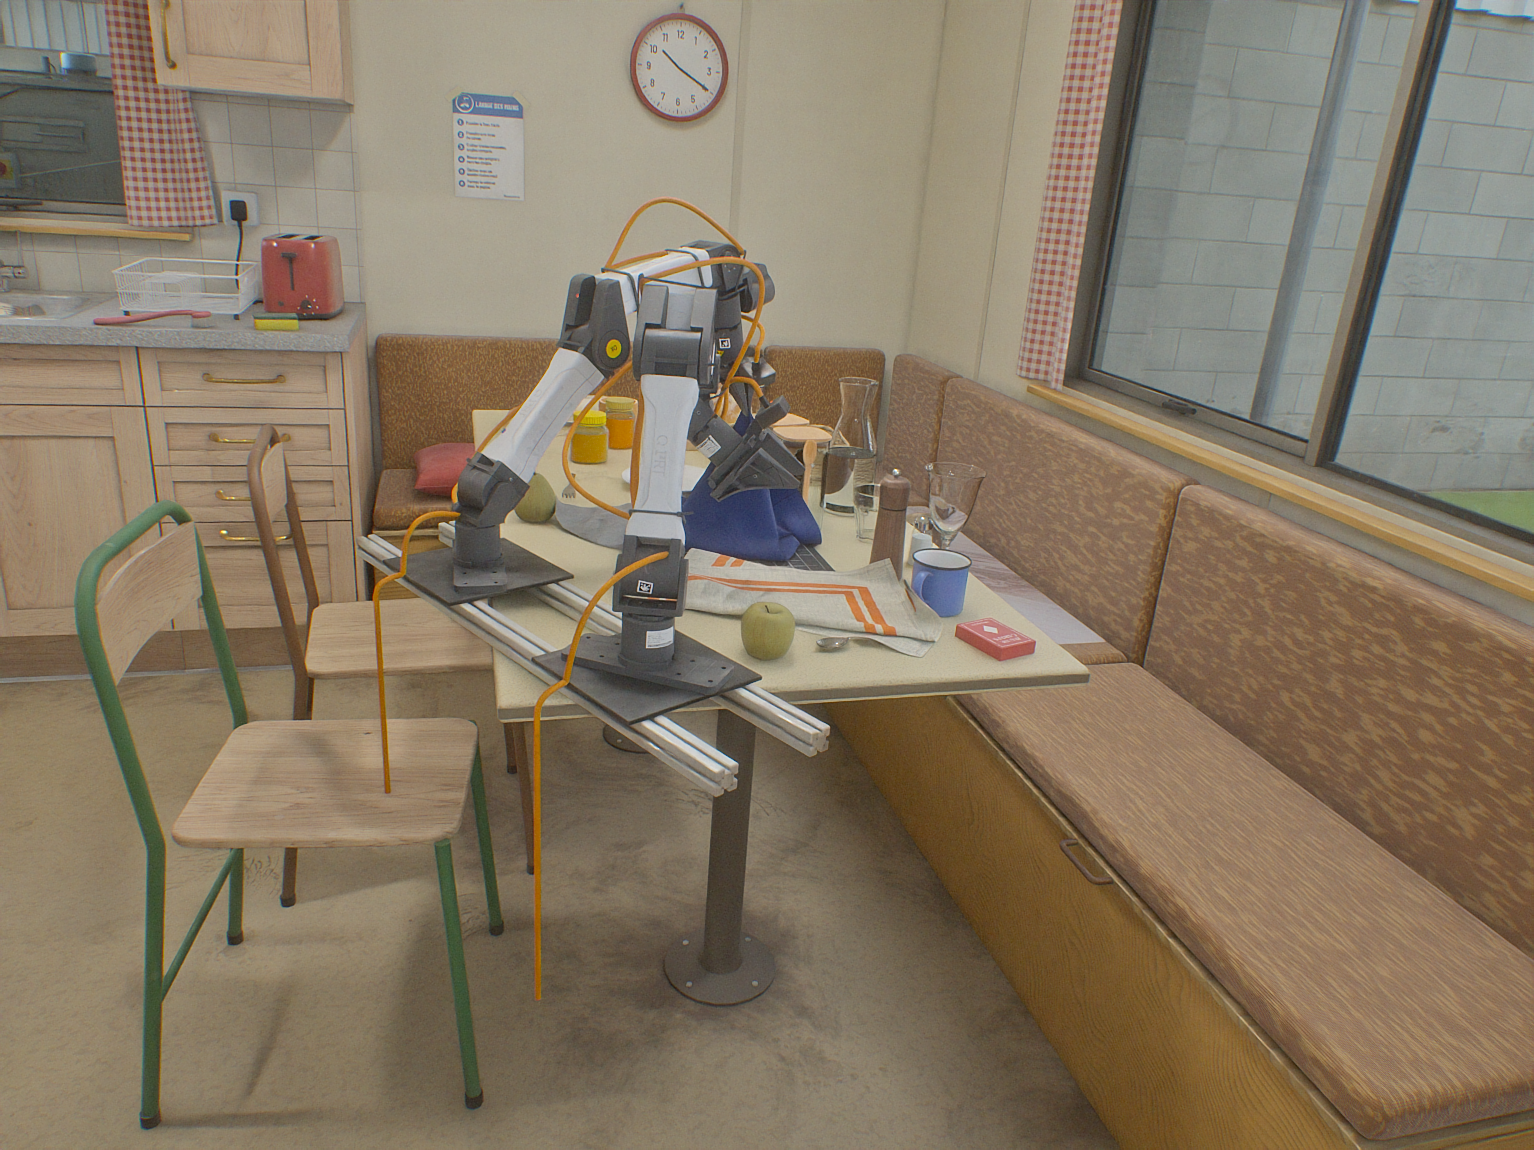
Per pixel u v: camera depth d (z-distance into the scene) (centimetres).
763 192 327.2
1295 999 130.0
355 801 154.1
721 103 315.0
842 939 202.7
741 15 308.0
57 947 186.1
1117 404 243.3
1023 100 279.7
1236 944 138.9
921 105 330.4
